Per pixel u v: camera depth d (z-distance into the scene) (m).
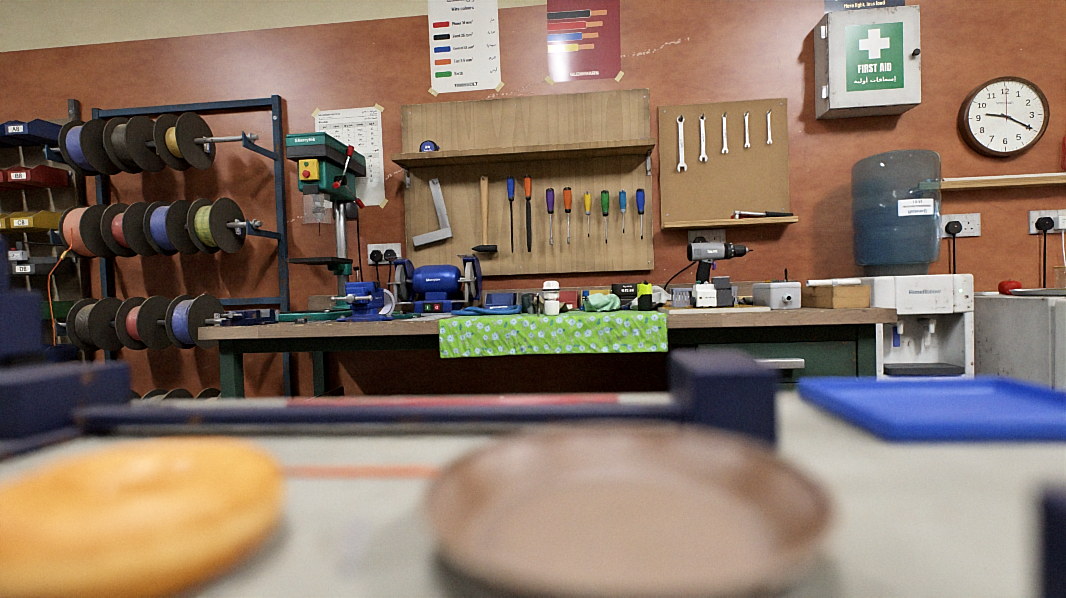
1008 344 1.781
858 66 1.993
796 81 2.135
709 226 2.116
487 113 2.234
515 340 1.563
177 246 2.112
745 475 0.231
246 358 2.407
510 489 0.244
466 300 2.053
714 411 0.315
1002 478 0.262
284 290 2.339
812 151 2.136
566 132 2.203
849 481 0.265
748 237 2.171
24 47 2.475
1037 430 0.310
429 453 0.334
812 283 1.635
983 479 0.262
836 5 2.110
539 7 2.230
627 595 0.131
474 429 0.389
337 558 0.203
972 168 2.078
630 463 0.263
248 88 2.370
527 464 0.258
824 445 0.324
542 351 1.556
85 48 2.444
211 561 0.179
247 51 2.365
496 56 2.253
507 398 0.499
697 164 2.168
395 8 2.292
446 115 2.252
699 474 0.246
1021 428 0.311
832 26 1.999
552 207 2.176
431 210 2.270
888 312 1.465
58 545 0.157
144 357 2.458
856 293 1.532
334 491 0.274
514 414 0.361
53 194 2.431
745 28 2.149
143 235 2.172
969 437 0.314
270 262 2.382
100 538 0.160
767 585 0.137
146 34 2.412
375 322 1.618
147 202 2.434
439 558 0.201
